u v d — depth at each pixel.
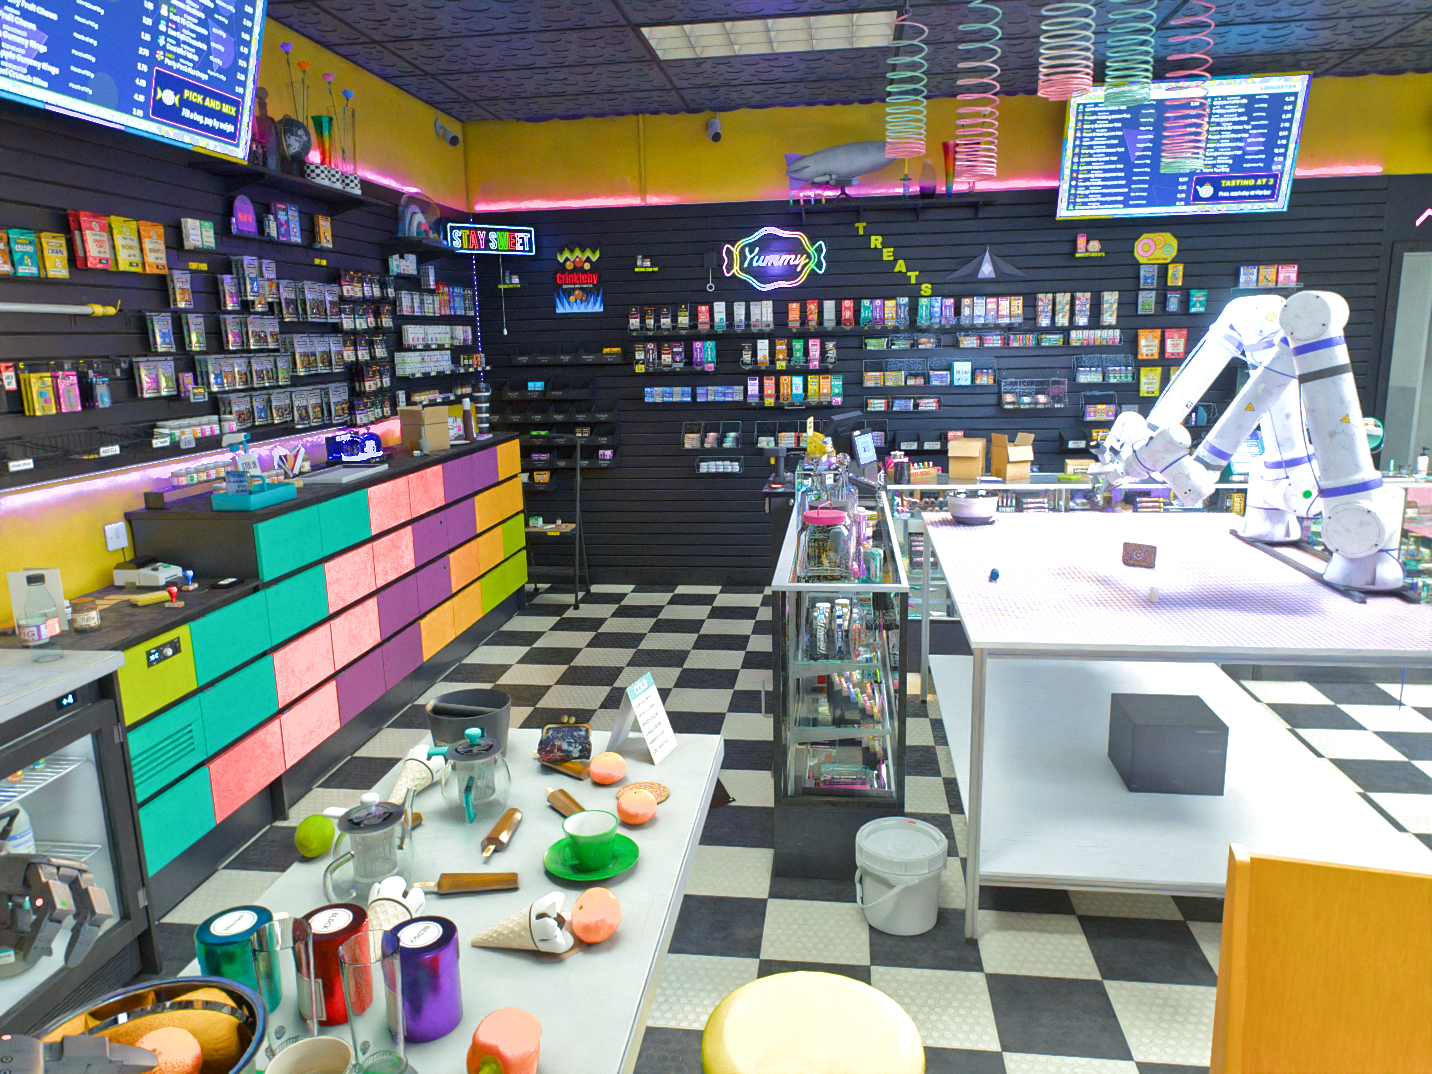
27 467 2.781
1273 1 4.413
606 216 6.407
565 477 6.797
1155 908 2.923
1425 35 4.987
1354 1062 1.547
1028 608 2.876
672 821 1.590
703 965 2.709
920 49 5.035
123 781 2.595
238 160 3.525
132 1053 0.860
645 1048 2.398
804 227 6.257
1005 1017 2.476
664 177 6.329
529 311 6.599
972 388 6.318
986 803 3.107
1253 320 3.279
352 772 3.982
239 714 3.270
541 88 5.623
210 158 3.851
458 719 1.759
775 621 2.971
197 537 3.406
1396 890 1.479
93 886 1.097
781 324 6.412
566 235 6.467
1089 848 2.825
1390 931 1.493
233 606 3.235
